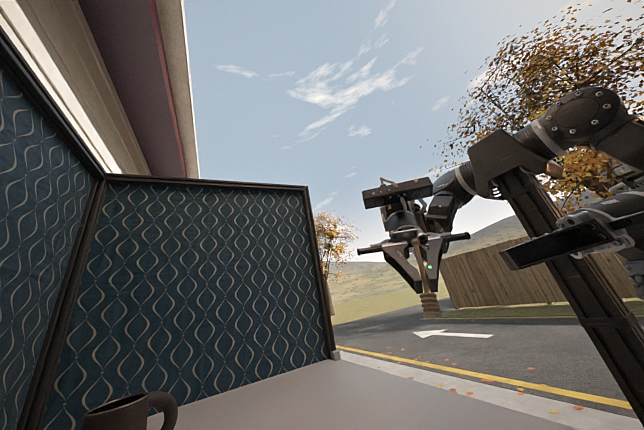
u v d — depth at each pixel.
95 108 1.257
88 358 0.592
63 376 0.562
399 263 0.318
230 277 0.819
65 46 1.005
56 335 0.569
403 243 0.353
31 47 0.819
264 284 0.856
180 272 0.764
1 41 0.398
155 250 0.764
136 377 0.611
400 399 0.429
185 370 0.657
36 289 0.530
